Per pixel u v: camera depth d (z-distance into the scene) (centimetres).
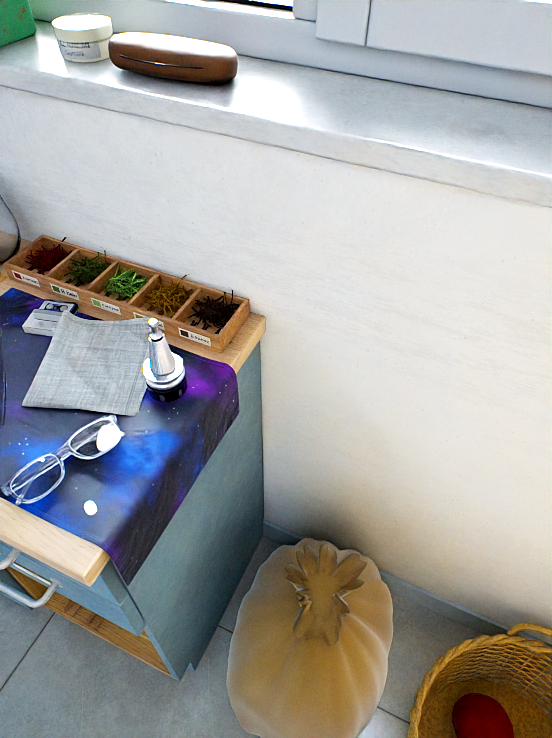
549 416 68.4
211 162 63.8
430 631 117.8
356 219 60.7
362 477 97.0
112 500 57.5
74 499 57.7
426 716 106.4
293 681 80.5
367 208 59.1
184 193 68.9
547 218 51.6
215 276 77.1
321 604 79.4
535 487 78.9
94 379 68.7
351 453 93.3
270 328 79.8
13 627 117.7
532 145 52.1
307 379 84.4
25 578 103.7
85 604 75.5
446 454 82.4
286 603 85.1
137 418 65.1
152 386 64.6
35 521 56.0
